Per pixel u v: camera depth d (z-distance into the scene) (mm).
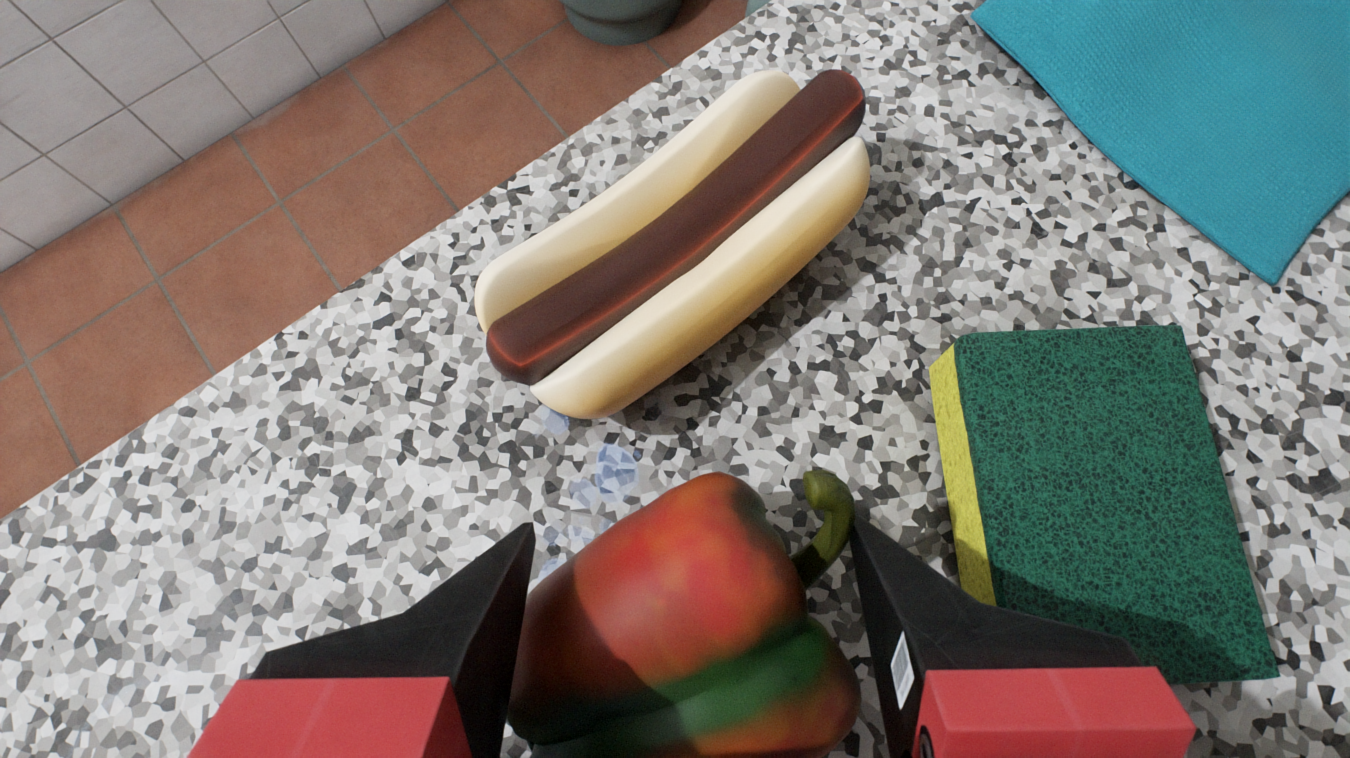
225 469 247
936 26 300
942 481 238
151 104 1262
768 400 249
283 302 1275
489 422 250
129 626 231
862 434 244
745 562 160
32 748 220
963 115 285
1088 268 262
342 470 246
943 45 297
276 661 130
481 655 139
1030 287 260
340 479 245
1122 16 277
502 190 280
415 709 117
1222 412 243
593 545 181
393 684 121
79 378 1240
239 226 1330
